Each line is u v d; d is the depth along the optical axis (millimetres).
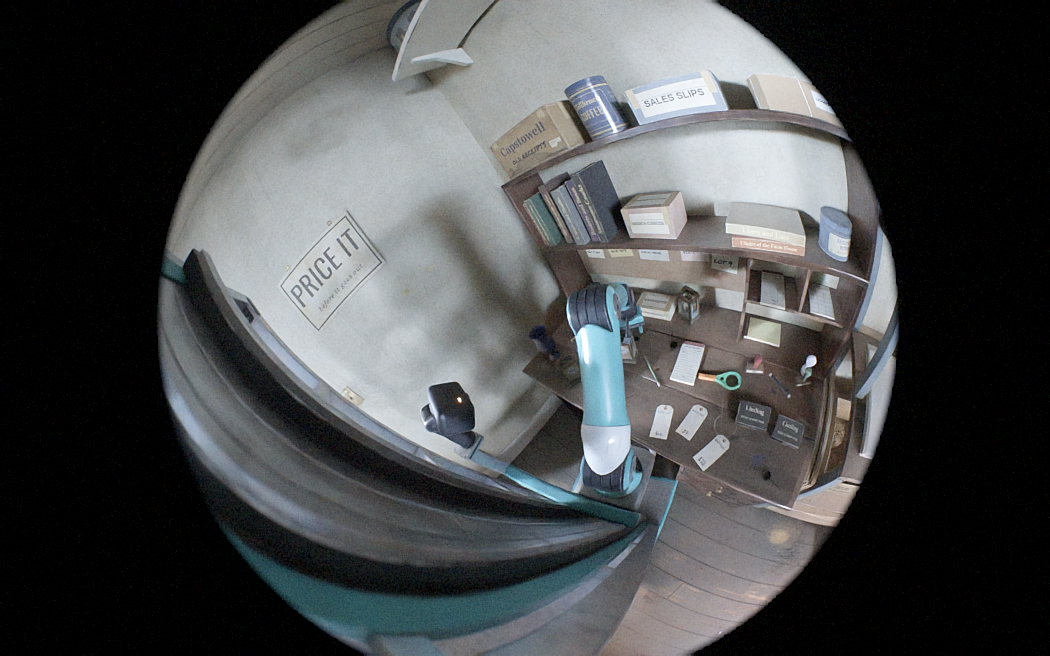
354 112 517
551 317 1452
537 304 1363
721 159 354
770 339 475
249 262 418
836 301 202
